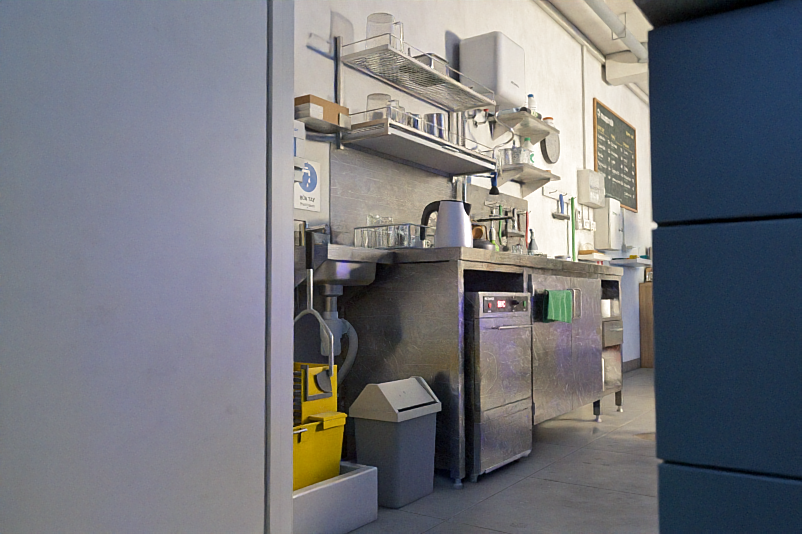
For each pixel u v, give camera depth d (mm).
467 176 3735
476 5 3891
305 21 2660
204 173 1239
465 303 2452
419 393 2306
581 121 5340
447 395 2415
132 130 1121
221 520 1245
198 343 1216
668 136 422
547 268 3060
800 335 377
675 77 421
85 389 1040
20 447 959
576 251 5151
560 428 3462
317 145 2696
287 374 1461
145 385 1125
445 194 3520
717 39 408
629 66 5652
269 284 1416
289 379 1466
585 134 5346
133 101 1124
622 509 2118
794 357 379
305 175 2625
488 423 2452
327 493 1839
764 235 390
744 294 394
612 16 4695
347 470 2051
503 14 4193
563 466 2670
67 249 1024
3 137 953
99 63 1076
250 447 1308
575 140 5211
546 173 4062
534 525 1971
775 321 385
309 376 1960
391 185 3112
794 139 383
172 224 1179
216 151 1263
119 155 1100
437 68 3083
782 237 384
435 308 2458
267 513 1394
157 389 1144
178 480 1172
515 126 4082
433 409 2288
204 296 1230
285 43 1488
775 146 388
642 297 6556
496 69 3502
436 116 3106
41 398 985
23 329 967
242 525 1286
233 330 1283
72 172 1034
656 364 421
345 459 2780
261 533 1324
